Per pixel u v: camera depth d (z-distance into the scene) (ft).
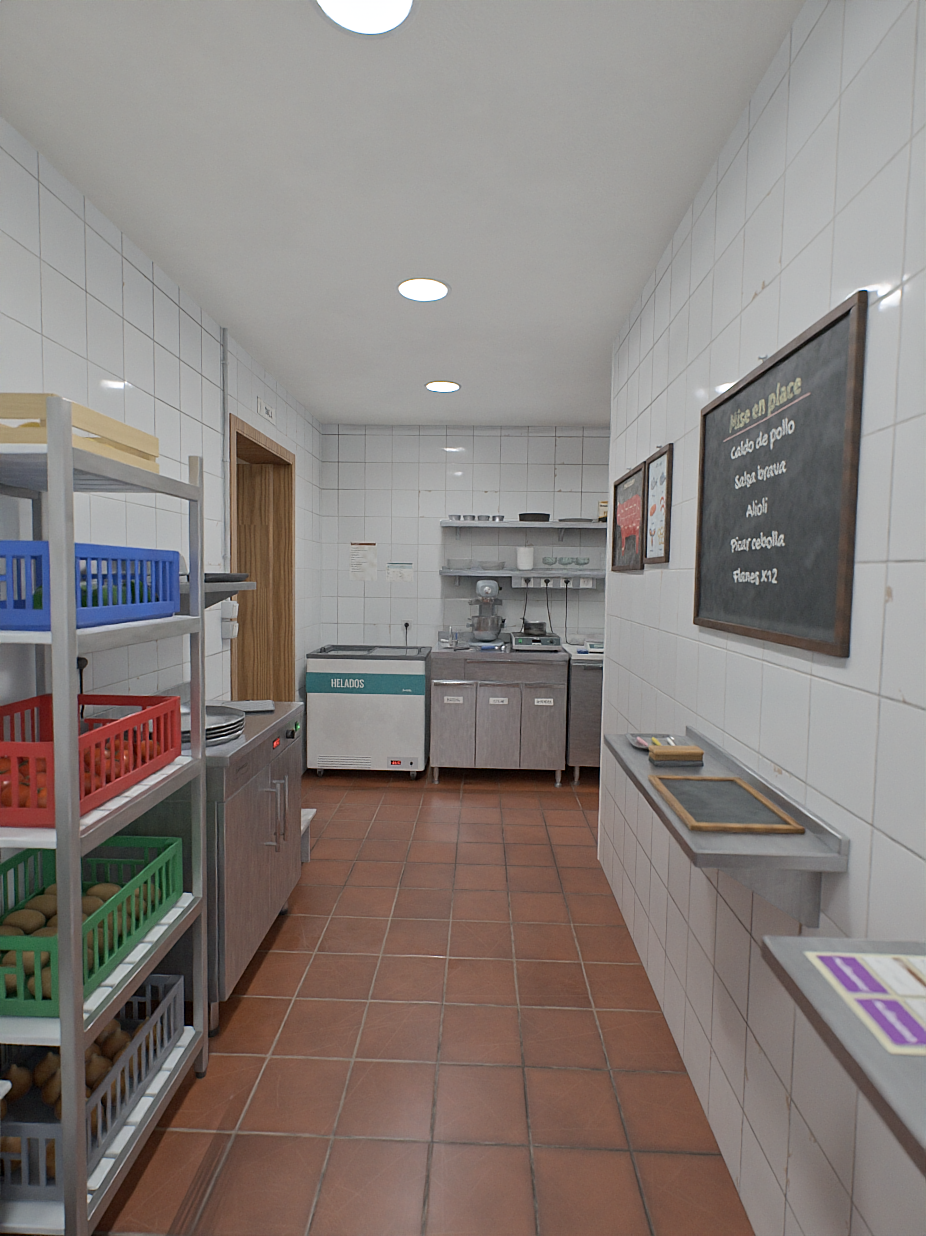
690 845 3.582
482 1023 6.621
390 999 6.972
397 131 5.387
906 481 3.057
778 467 4.325
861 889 3.354
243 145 5.595
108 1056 5.269
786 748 4.197
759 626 4.578
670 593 6.821
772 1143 4.292
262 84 4.893
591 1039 6.416
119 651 7.157
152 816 6.142
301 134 5.443
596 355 10.723
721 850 3.505
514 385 12.477
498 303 8.745
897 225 3.158
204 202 6.467
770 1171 4.313
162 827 6.145
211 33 4.437
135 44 4.540
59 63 4.721
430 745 14.132
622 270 7.752
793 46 4.276
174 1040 5.558
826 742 3.717
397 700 14.127
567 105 5.059
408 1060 6.100
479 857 10.531
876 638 3.266
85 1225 4.068
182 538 8.616
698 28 4.333
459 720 14.011
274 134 5.448
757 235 4.791
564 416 14.812
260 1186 4.823
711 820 3.887
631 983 7.315
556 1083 5.851
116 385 7.005
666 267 7.195
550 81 4.817
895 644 3.116
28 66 4.754
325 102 5.069
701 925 5.709
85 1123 4.050
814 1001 2.260
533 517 15.074
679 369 6.648
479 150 5.610
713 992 5.395
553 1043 6.353
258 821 7.065
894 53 3.206
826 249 3.814
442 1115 5.484
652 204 6.377
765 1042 4.421
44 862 5.572
